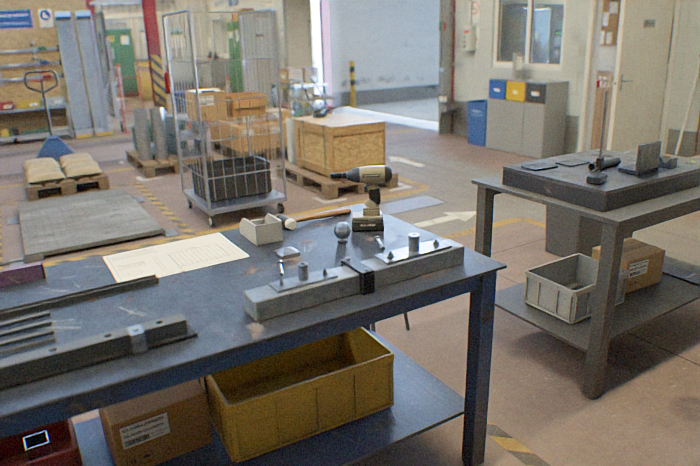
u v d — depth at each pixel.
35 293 1.672
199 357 1.315
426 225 4.611
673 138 5.776
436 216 4.831
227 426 1.733
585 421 2.246
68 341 1.396
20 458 1.790
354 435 1.895
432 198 5.351
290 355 2.223
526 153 7.018
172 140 6.939
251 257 1.905
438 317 3.125
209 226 4.751
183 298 1.617
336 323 1.532
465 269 1.758
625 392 2.415
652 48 5.416
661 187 2.361
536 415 2.296
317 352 2.282
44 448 1.671
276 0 12.982
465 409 1.981
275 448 1.823
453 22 8.217
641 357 2.670
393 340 2.905
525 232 4.389
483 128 7.585
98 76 9.546
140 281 1.694
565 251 3.852
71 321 1.497
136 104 14.314
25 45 9.075
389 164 6.786
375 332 2.769
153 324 1.362
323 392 1.865
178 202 5.480
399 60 12.700
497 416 2.300
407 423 1.946
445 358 2.729
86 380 1.231
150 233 4.498
